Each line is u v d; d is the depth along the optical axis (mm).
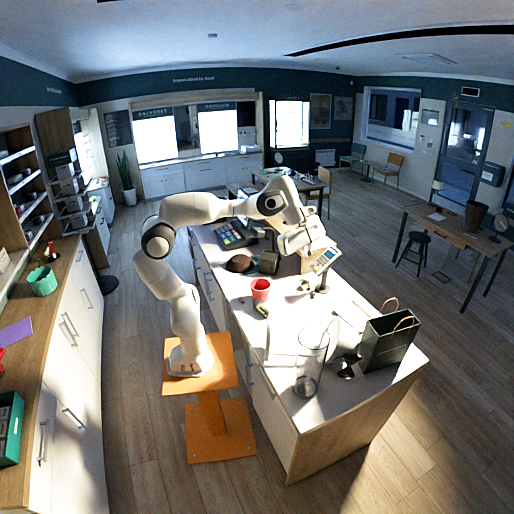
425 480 1203
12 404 755
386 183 6304
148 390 1893
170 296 947
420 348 2126
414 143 5348
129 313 2639
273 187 947
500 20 1138
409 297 2720
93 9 1325
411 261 3040
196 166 5448
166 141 5255
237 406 1787
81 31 1691
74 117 3052
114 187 5328
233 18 2042
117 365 2079
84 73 3601
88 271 2312
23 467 622
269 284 1388
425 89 4474
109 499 1167
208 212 865
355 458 1415
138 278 3164
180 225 866
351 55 3730
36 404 870
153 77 4565
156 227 802
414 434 1487
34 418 815
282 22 2194
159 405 1788
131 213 4985
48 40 1645
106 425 1606
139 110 4776
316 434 897
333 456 1262
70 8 1198
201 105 5160
